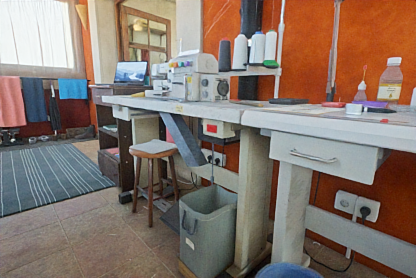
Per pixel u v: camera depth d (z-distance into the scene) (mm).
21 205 1537
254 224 963
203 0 1627
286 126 521
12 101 3175
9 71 3262
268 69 996
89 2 3318
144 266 1042
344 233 802
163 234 1273
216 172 1240
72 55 3785
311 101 1153
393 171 940
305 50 1141
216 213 859
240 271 946
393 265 706
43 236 1237
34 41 3407
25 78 3245
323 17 1060
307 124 486
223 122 711
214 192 1104
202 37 1680
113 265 1045
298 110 594
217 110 702
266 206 1009
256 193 931
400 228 948
